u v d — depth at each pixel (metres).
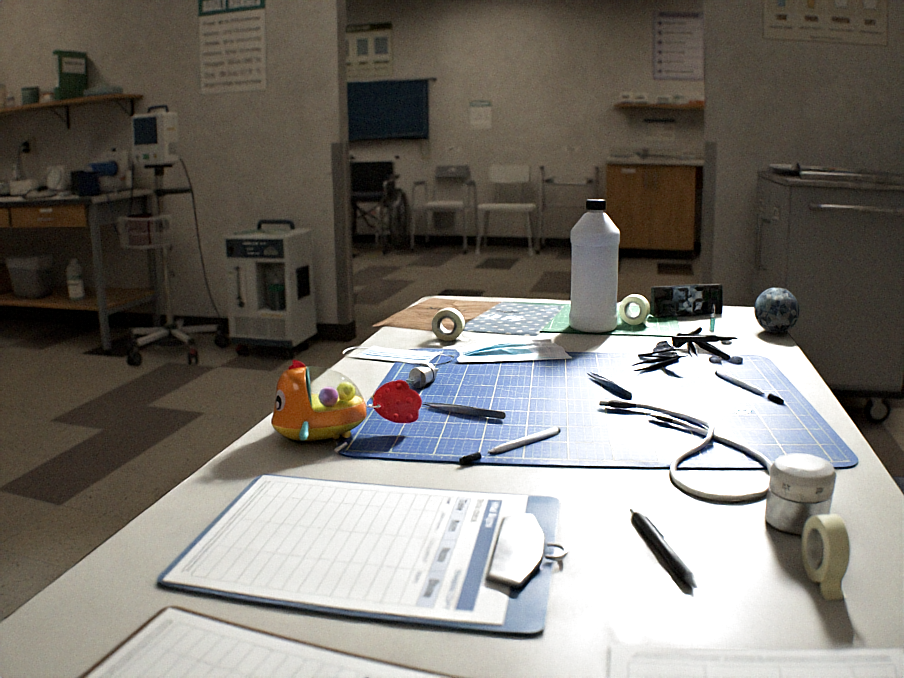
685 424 0.897
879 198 2.547
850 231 2.603
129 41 4.186
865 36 3.144
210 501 0.742
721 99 3.405
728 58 3.354
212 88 4.099
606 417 0.950
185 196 4.291
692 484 0.757
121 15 4.166
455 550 0.642
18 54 4.432
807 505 0.628
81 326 4.648
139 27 4.149
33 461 2.583
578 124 7.261
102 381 3.530
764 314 1.310
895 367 2.651
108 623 0.531
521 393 1.049
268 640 0.516
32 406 3.165
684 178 6.527
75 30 4.275
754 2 3.261
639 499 0.732
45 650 0.491
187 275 4.398
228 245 3.800
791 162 3.375
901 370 2.646
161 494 2.363
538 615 0.546
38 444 2.742
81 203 3.828
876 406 2.746
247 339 3.884
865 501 0.688
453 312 1.324
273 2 3.899
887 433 2.663
